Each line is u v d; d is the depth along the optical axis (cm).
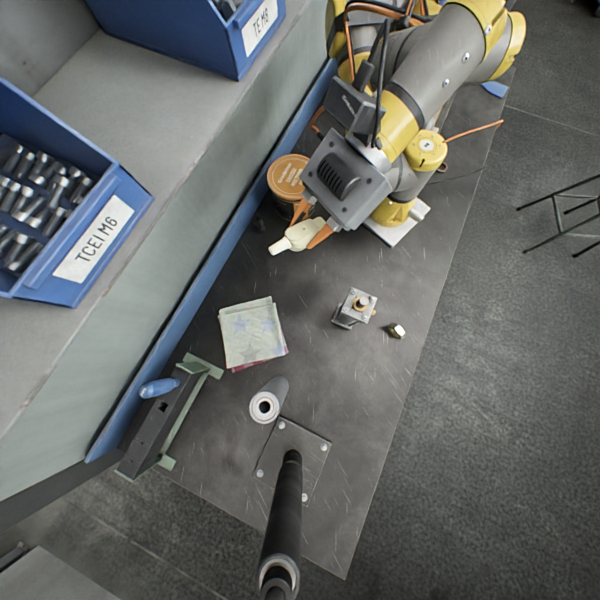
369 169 25.6
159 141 19.4
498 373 130.7
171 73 21.2
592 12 204.9
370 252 62.3
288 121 66.9
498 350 133.8
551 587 107.6
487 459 120.3
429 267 61.2
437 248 62.6
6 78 18.8
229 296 59.3
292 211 59.0
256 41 20.7
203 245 54.1
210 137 19.5
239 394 53.6
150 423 44.0
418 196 66.5
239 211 57.4
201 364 54.5
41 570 103.8
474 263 146.9
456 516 114.3
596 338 135.5
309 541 46.8
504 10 19.1
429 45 20.5
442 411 125.9
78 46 21.8
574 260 147.4
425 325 57.5
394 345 56.3
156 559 110.1
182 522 113.6
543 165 165.1
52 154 18.3
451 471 119.0
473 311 139.3
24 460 35.0
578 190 160.1
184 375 46.2
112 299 37.4
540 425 124.2
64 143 14.8
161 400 45.0
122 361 45.5
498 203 157.5
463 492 116.7
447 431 123.5
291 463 43.3
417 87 21.6
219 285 60.0
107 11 20.2
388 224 61.5
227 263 61.5
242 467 50.0
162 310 50.2
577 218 154.8
